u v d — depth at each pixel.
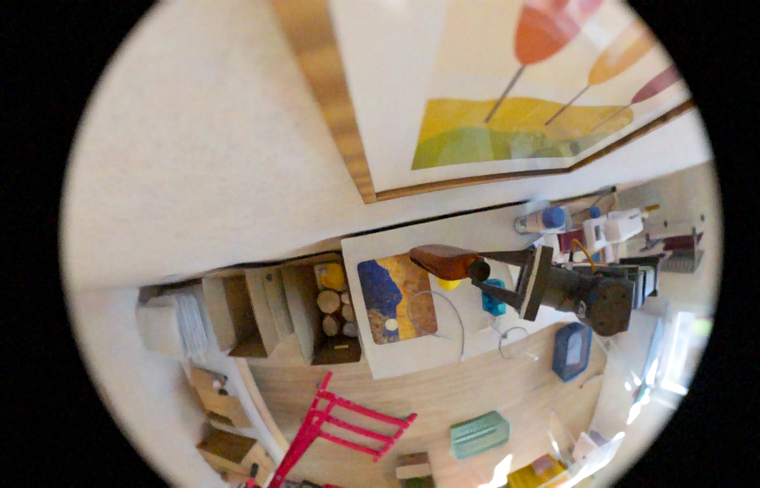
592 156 0.224
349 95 0.086
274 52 0.058
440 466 1.383
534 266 0.229
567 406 1.426
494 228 0.654
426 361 0.617
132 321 0.729
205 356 1.112
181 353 0.760
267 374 1.493
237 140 0.107
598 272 0.179
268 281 0.984
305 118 0.114
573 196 0.891
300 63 0.058
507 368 1.505
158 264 0.372
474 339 0.623
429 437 1.437
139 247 0.198
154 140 0.062
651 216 0.952
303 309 1.235
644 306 1.037
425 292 0.632
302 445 0.856
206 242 0.326
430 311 0.631
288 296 1.101
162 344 0.706
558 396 1.450
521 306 0.250
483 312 0.631
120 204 0.084
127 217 0.108
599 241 0.775
